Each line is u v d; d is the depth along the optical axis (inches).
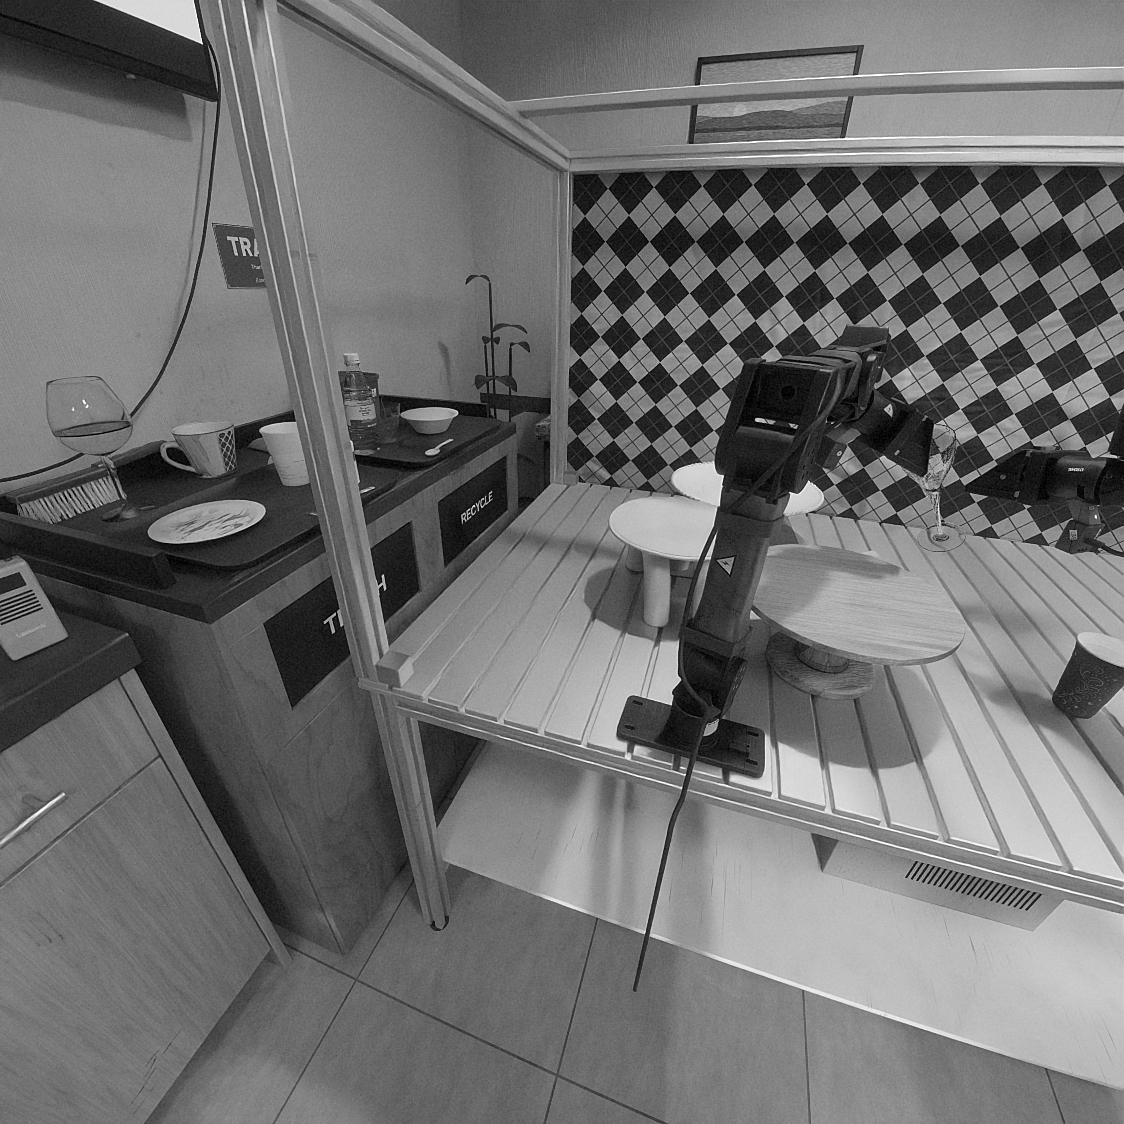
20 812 21.88
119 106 33.61
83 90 31.54
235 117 16.94
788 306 44.77
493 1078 35.72
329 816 36.26
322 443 22.35
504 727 27.33
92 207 33.40
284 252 18.71
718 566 21.89
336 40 20.06
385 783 42.98
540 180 73.60
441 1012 39.14
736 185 41.94
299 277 19.31
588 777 48.32
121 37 30.41
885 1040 37.64
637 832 43.43
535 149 37.00
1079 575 41.68
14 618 21.98
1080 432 41.88
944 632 25.25
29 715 21.04
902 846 22.92
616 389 53.11
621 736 25.84
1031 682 29.92
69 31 27.96
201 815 31.17
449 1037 37.76
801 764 24.62
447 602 36.75
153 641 27.38
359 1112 33.88
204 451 38.10
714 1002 39.95
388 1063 36.29
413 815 35.83
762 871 40.51
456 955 42.70
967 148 35.50
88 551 26.12
